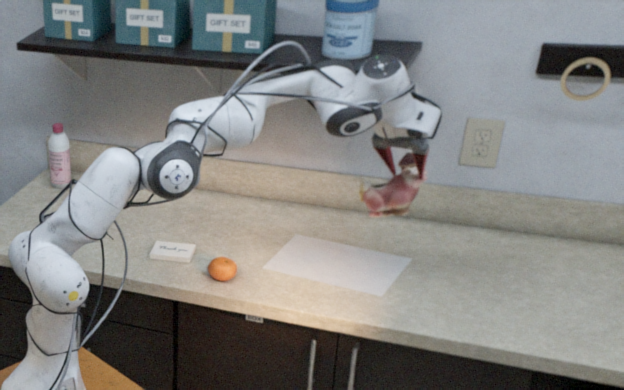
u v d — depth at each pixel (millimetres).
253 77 2025
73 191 2092
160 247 2622
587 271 2408
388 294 2376
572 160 2471
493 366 2233
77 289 2040
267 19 2482
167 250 2605
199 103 2063
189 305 2524
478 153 2555
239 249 2613
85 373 2384
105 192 2056
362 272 2471
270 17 2504
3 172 3273
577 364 2106
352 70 2140
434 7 2439
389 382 2370
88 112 3012
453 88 2508
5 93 3117
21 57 3026
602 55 2322
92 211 2063
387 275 2451
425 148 2197
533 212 2552
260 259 2560
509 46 2409
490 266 2456
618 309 2263
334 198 2767
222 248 2624
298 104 2702
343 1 2368
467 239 2578
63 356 2202
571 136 2446
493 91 2471
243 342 2504
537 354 2137
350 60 2411
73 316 2162
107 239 2710
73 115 3041
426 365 2305
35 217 2855
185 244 2627
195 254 2606
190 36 2671
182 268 2547
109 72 2914
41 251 2103
